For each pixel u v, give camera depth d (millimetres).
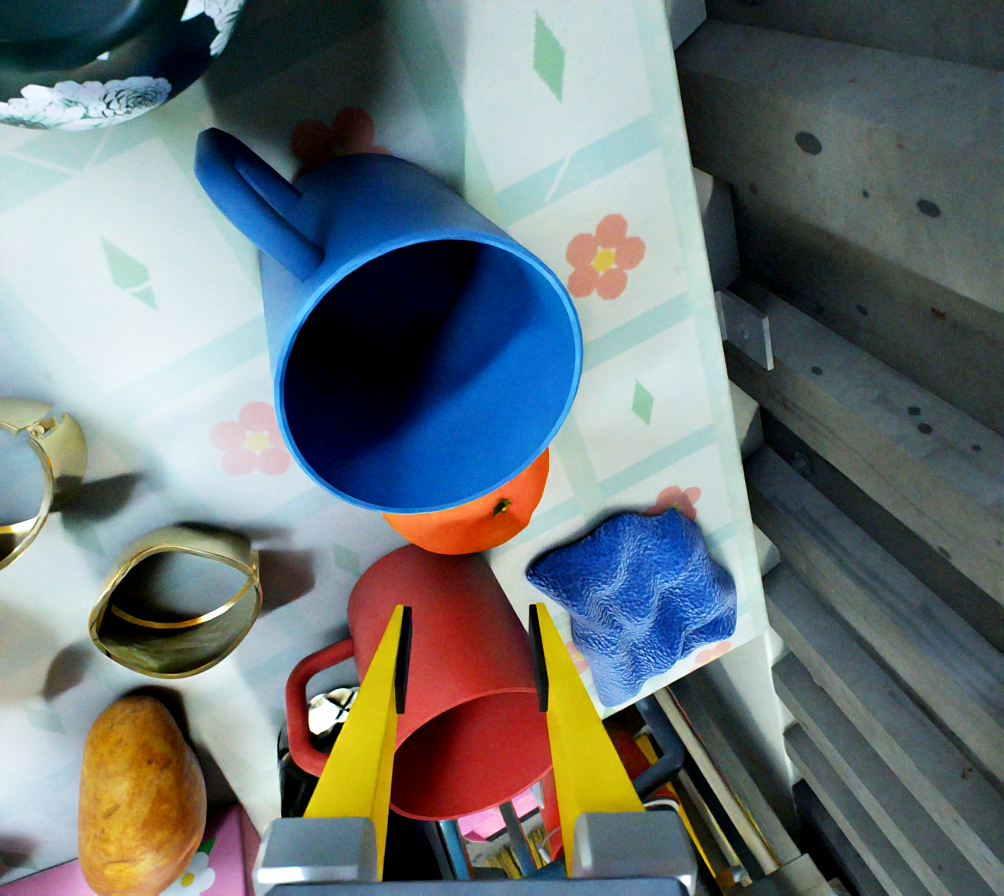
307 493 301
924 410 286
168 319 244
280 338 170
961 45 203
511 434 217
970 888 476
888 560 381
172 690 339
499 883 105
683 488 372
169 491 280
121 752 305
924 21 210
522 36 230
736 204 355
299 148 228
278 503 299
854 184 237
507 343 231
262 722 371
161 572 300
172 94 147
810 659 516
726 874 1422
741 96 270
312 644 351
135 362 249
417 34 220
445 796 310
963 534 274
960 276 214
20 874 377
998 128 187
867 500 377
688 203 282
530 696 325
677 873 115
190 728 357
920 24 212
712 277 379
